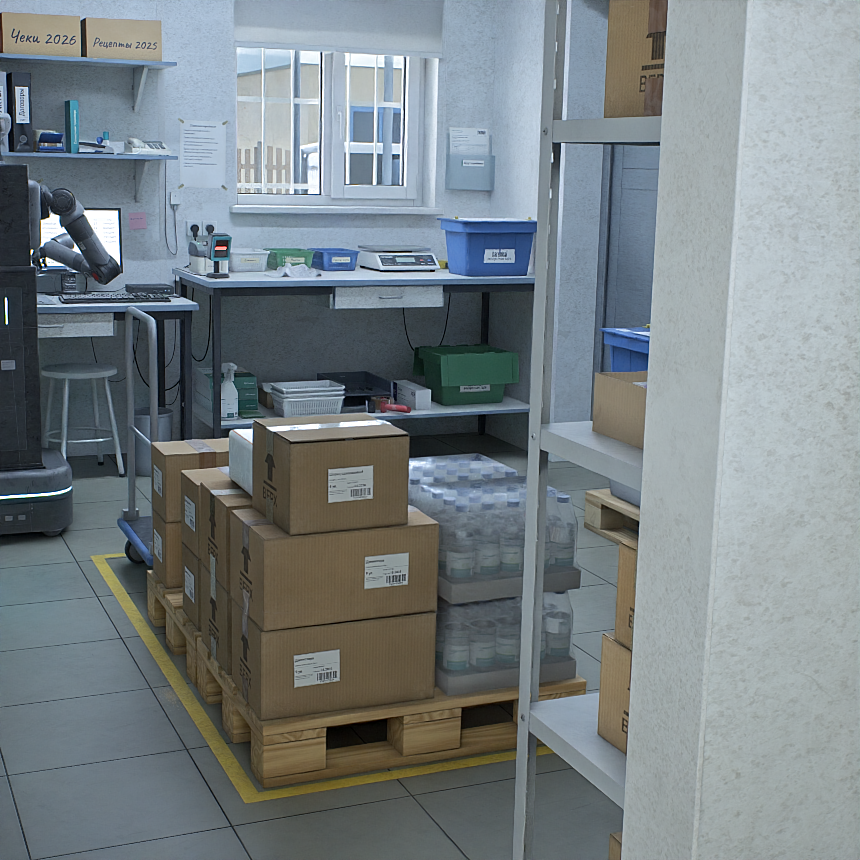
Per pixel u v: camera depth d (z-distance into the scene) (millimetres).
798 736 1580
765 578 1518
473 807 2927
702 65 1445
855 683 1600
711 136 1437
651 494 1583
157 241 6201
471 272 6155
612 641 1913
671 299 1523
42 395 6127
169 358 6323
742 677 1532
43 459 5005
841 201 1464
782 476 1501
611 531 5085
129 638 3899
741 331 1444
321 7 6279
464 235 6111
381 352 6732
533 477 1984
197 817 2853
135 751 3161
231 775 3049
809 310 1474
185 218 6232
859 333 1506
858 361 1513
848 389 1515
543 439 1954
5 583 4369
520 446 6652
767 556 1514
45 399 6136
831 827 1628
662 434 1555
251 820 2845
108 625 4003
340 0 6309
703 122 1449
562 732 1970
